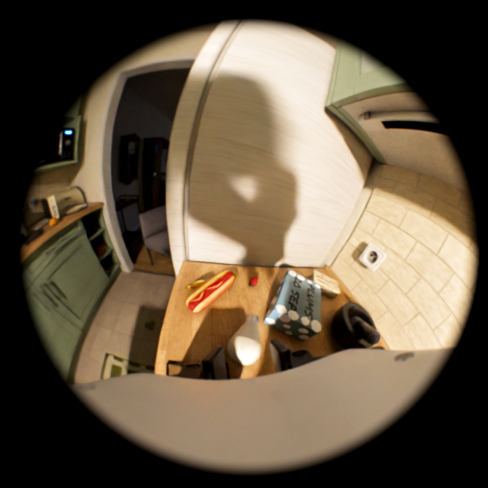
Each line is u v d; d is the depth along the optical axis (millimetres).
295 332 198
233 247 357
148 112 842
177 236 300
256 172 245
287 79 101
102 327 442
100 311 528
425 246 111
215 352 68
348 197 318
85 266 429
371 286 274
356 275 340
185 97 109
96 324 419
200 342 167
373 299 256
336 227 388
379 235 265
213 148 196
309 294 250
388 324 177
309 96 129
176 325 178
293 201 303
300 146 215
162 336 150
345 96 76
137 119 742
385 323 188
